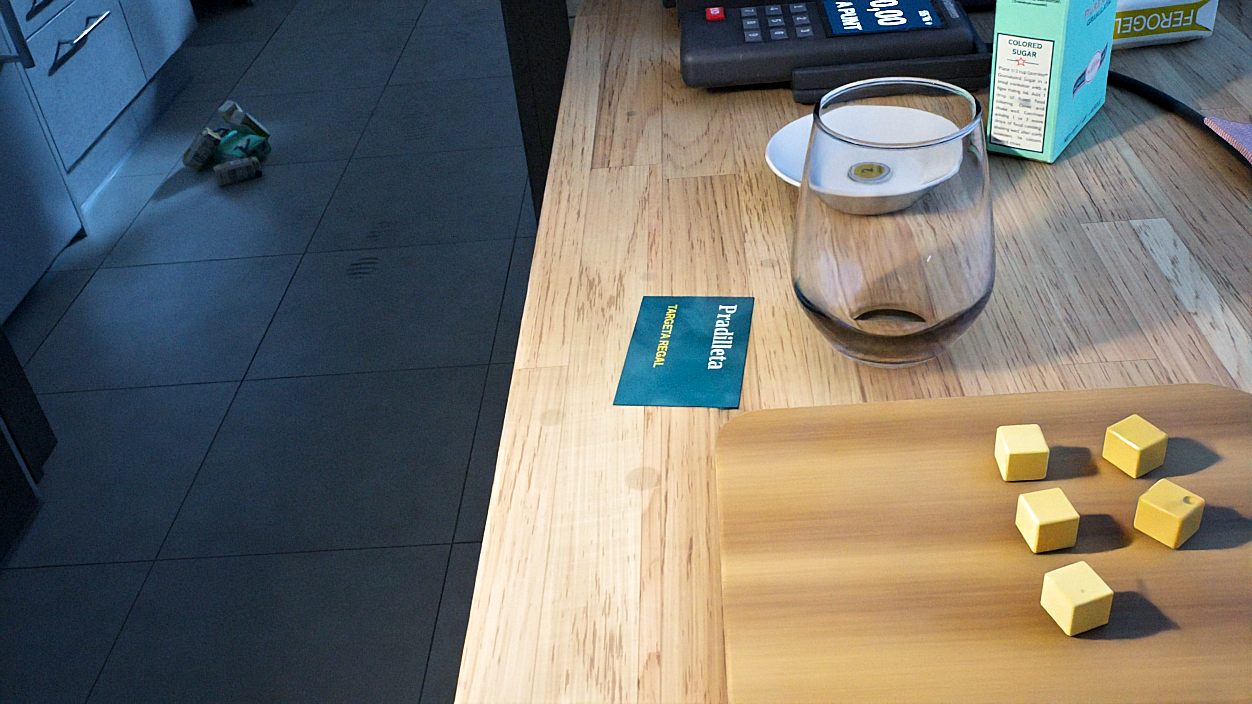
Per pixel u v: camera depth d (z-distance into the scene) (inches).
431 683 60.70
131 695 61.91
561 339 21.78
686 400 19.90
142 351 89.02
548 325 22.21
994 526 16.08
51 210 98.40
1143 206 23.74
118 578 69.19
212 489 75.02
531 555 17.29
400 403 80.62
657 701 14.96
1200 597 14.76
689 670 15.31
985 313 21.21
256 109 125.93
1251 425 17.26
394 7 149.33
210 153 113.68
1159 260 22.09
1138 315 20.74
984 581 15.30
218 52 141.67
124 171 116.04
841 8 30.09
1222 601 14.67
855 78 28.53
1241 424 17.30
